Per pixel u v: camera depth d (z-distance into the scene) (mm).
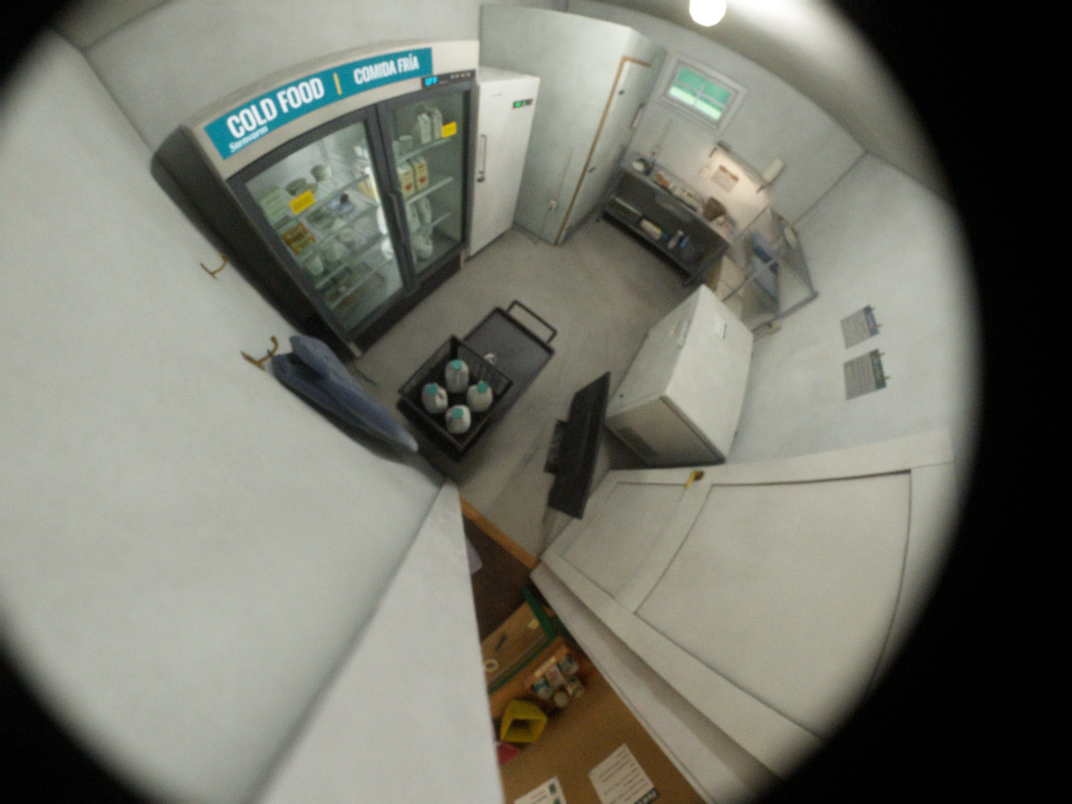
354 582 167
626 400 1732
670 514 939
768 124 851
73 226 83
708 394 1203
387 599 150
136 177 285
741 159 1310
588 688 684
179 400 151
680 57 984
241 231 1325
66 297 68
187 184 846
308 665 72
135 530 57
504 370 1312
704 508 768
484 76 1116
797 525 331
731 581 422
